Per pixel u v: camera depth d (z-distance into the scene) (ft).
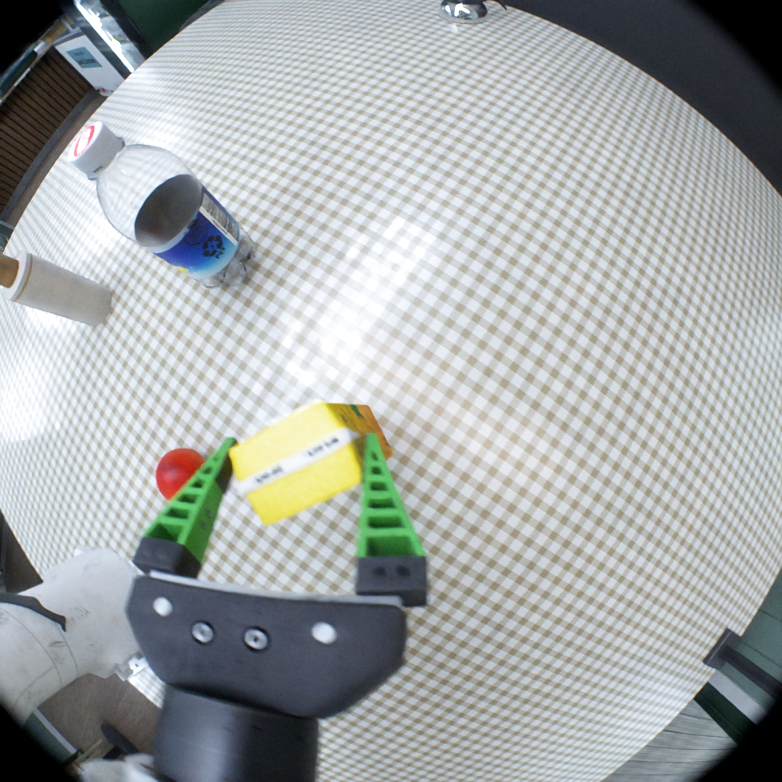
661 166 1.023
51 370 1.178
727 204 0.983
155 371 1.116
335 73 1.169
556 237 1.038
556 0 0.948
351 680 0.240
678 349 0.975
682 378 0.967
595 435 0.984
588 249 1.027
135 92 1.314
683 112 1.030
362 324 1.066
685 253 0.993
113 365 1.138
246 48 1.250
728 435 0.930
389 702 0.961
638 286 1.003
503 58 1.118
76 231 1.232
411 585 0.329
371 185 1.102
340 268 1.085
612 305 1.007
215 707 0.186
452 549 0.995
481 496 1.000
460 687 0.948
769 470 0.889
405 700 0.958
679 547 0.919
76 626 0.681
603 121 1.058
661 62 0.916
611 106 1.061
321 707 0.220
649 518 0.943
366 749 0.944
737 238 0.970
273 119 1.168
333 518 1.029
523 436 1.003
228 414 1.080
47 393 1.172
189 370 1.104
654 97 1.048
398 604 0.326
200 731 0.165
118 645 0.805
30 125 4.012
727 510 0.905
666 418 0.964
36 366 1.193
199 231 0.769
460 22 1.150
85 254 1.207
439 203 1.077
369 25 1.195
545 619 0.948
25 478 1.161
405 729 0.944
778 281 0.933
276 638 0.268
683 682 0.837
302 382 1.067
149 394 1.112
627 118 1.051
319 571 1.020
